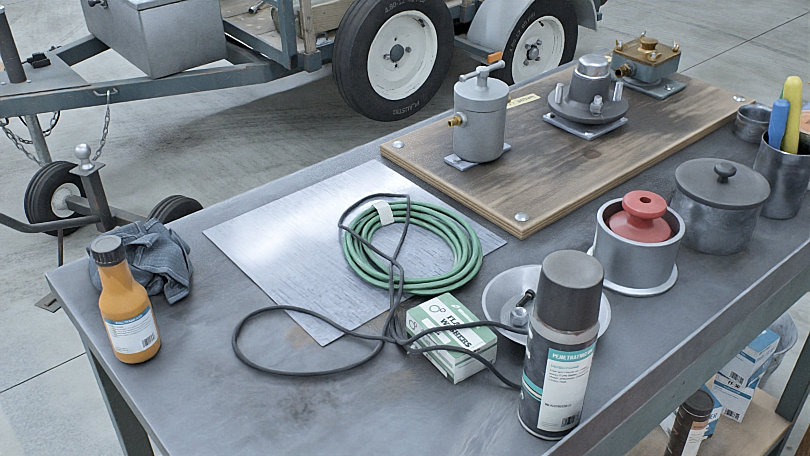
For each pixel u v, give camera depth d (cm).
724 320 83.4
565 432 73.6
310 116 320.8
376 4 244.6
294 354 84.2
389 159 120.1
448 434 74.9
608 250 91.4
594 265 65.3
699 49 380.7
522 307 86.2
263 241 101.8
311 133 308.0
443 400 78.5
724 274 95.6
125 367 82.7
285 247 100.6
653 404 88.9
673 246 89.5
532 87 138.2
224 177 279.6
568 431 73.8
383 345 85.4
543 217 103.2
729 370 148.2
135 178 279.3
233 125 314.3
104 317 79.0
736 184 98.0
